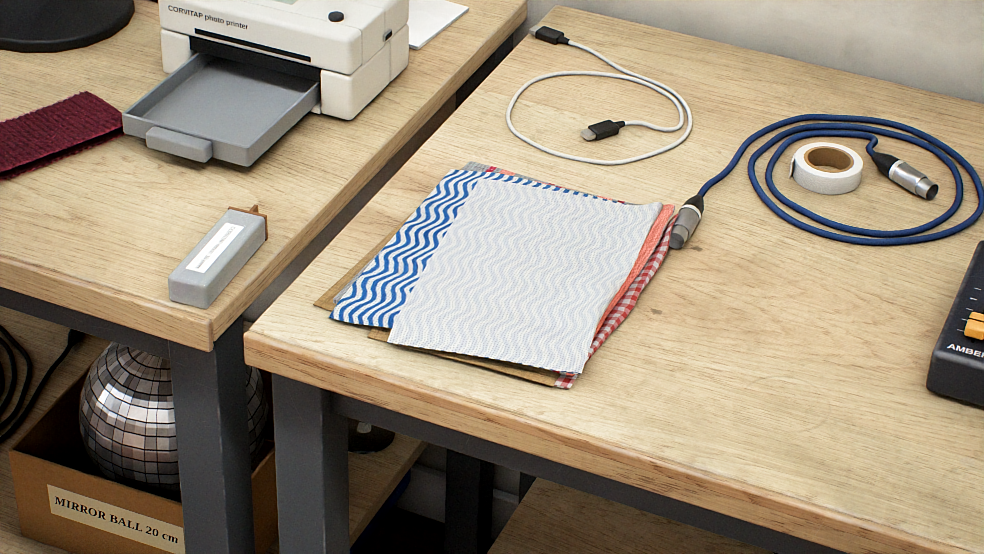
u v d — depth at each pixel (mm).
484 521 2284
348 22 1660
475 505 2247
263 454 2097
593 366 1405
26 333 2272
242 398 1550
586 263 1491
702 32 1864
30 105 1696
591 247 1511
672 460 1322
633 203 1573
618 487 1397
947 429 1358
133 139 1653
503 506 2310
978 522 1276
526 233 1524
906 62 1789
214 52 1707
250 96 1692
